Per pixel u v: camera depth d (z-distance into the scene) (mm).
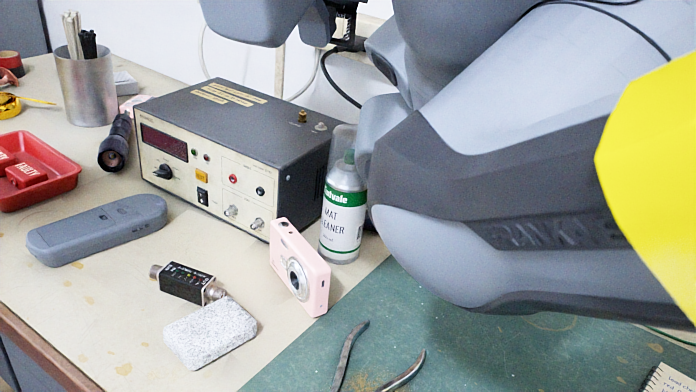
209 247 618
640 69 192
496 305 204
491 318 557
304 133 627
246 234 644
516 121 193
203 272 544
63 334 496
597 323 564
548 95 195
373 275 597
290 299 559
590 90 193
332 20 302
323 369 484
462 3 236
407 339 523
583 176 118
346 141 654
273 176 568
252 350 499
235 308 510
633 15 195
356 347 509
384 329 531
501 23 245
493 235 164
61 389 549
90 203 670
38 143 729
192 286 527
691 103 93
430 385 480
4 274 554
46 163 729
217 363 483
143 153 686
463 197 168
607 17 199
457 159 180
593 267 137
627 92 113
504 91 201
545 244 144
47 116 855
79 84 794
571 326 557
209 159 613
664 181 95
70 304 527
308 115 669
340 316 541
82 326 506
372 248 642
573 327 556
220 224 656
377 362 496
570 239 134
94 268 573
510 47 215
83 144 790
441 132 203
